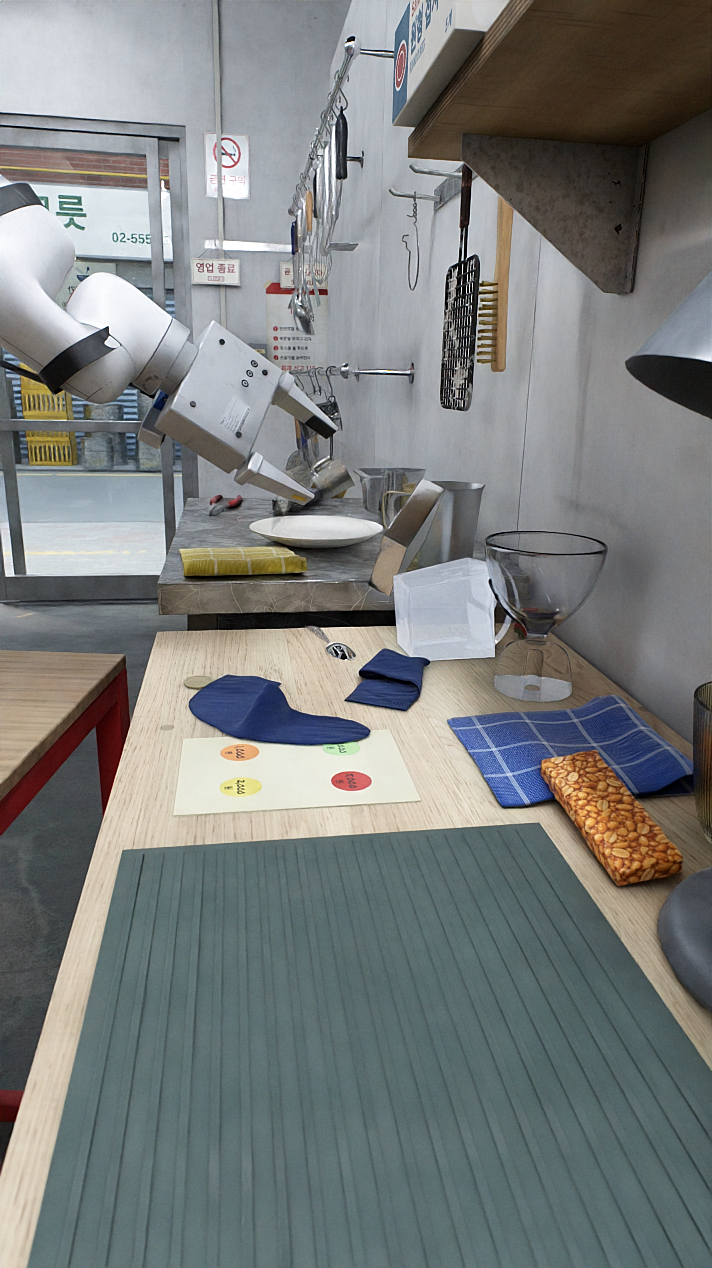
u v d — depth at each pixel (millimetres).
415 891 458
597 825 501
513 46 519
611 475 807
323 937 418
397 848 498
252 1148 303
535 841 511
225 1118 315
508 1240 273
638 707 738
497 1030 361
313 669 813
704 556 650
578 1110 321
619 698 700
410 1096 327
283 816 539
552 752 621
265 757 619
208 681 765
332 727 671
